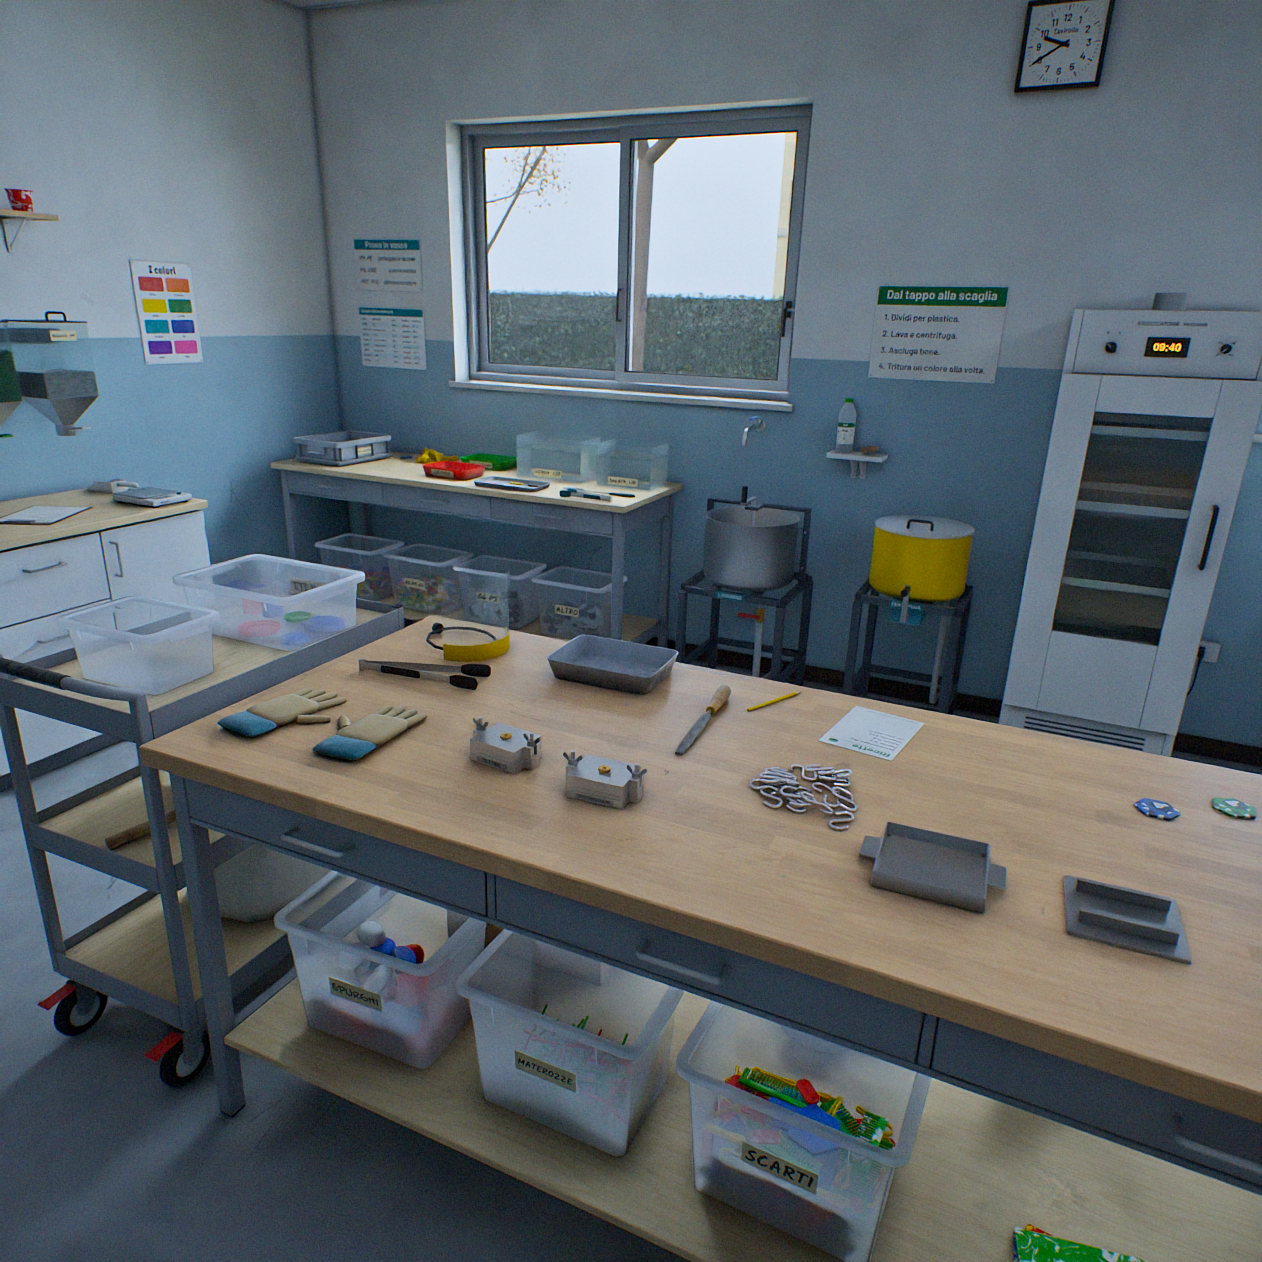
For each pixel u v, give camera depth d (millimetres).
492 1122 1786
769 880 1385
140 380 4140
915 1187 1683
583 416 4630
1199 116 3277
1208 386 2982
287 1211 1848
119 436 4094
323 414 5162
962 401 3862
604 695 2023
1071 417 3170
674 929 1324
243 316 4578
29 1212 1841
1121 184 3425
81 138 3750
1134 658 3310
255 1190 1889
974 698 4196
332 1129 2027
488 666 2094
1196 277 3411
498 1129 1772
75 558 3372
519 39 4215
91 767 3525
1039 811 1601
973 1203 1658
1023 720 3570
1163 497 3535
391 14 4444
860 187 3793
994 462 3879
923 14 3532
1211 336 2966
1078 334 3117
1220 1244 1606
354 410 5233
